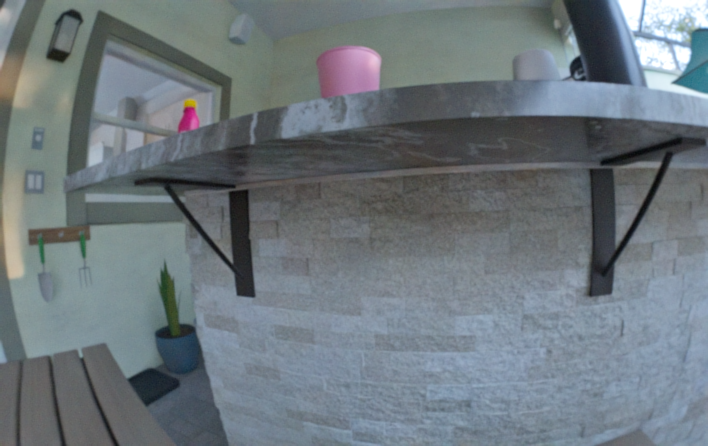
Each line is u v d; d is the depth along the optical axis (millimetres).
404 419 524
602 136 231
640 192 401
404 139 269
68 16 752
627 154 303
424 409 515
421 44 2676
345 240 542
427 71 2672
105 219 1240
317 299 567
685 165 331
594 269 421
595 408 418
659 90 156
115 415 211
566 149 307
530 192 458
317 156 332
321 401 562
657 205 388
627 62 193
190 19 1802
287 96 3053
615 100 170
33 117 777
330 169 441
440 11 2609
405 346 522
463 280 497
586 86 176
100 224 1236
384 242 527
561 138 253
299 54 3014
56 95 891
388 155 349
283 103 3066
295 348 575
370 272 528
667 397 360
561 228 447
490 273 483
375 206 529
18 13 507
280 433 597
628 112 167
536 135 247
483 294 487
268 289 594
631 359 398
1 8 406
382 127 226
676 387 353
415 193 512
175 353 1416
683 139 186
